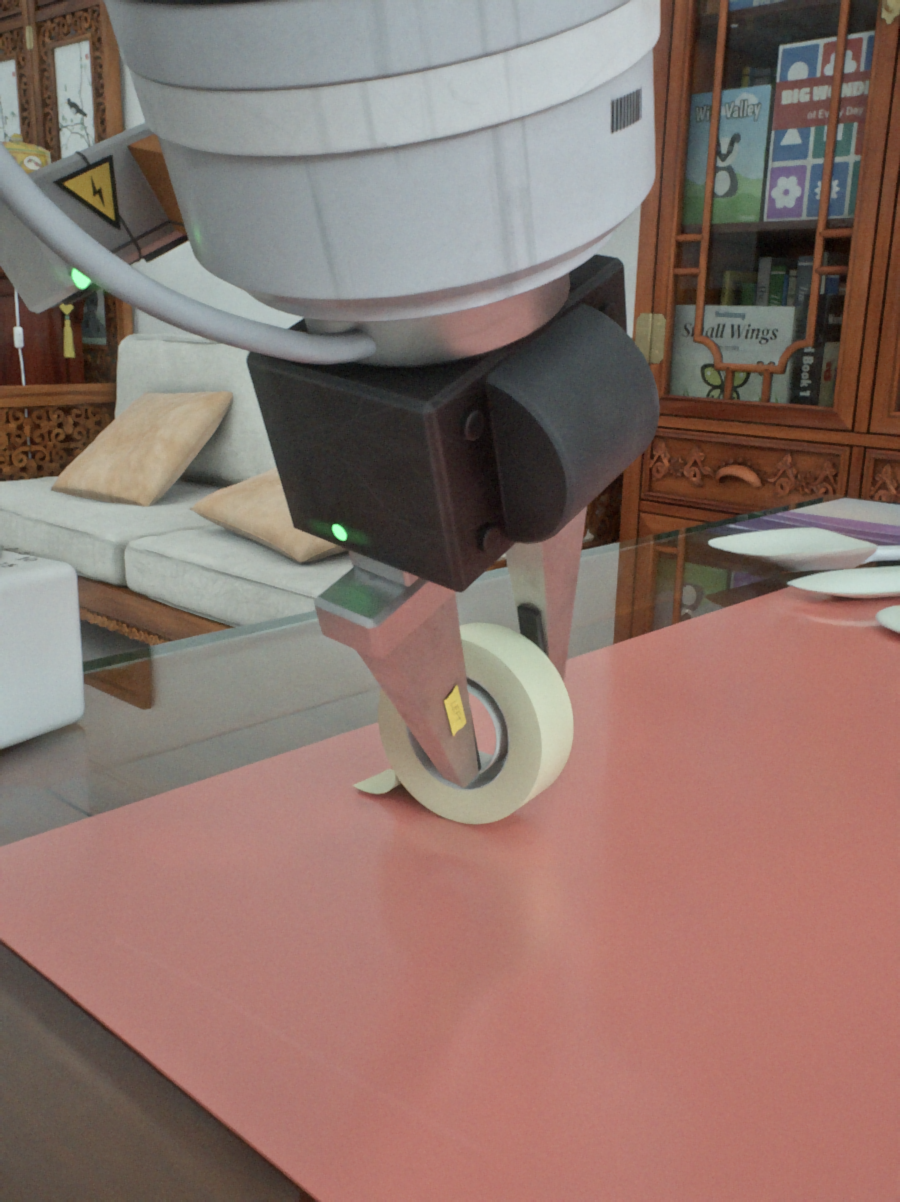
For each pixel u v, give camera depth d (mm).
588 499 237
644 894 290
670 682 457
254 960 257
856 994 250
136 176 260
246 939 265
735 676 466
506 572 661
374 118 175
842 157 1781
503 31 170
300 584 2219
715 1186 194
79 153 252
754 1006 244
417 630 266
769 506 1912
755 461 1916
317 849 309
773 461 1893
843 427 1795
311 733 414
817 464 1842
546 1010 241
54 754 388
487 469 234
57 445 3545
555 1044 230
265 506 2504
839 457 1814
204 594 2398
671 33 1889
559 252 198
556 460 225
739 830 327
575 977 253
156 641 2570
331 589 259
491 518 241
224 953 259
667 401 2005
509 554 311
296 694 453
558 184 191
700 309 1936
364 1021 236
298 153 180
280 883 291
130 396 3488
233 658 497
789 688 453
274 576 2274
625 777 362
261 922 272
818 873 303
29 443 3808
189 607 2453
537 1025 236
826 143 1744
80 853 304
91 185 253
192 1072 219
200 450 3259
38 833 330
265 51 171
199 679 468
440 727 291
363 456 234
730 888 294
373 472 235
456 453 224
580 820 331
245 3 167
